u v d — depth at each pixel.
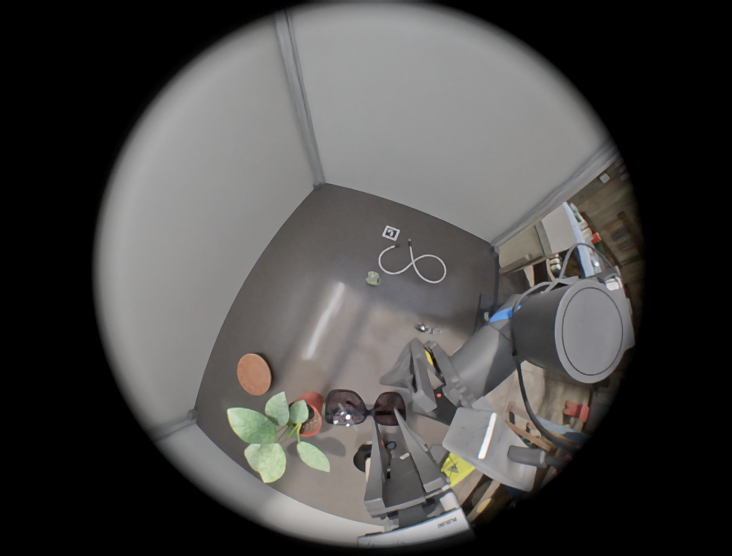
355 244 0.596
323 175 0.690
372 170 0.577
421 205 0.648
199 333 0.341
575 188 0.191
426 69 0.182
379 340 0.465
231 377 0.374
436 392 0.156
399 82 0.236
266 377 0.388
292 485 0.218
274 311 0.485
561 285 0.073
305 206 0.674
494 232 0.562
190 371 0.295
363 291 0.526
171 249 0.211
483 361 0.095
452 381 0.089
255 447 0.170
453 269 0.567
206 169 0.225
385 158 0.500
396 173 0.547
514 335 0.080
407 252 0.589
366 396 0.393
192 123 0.128
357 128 0.415
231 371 0.383
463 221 0.609
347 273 0.549
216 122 0.176
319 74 0.245
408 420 0.359
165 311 0.215
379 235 0.615
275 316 0.479
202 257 0.313
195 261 0.292
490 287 0.541
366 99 0.308
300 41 0.140
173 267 0.227
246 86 0.171
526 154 0.244
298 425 0.258
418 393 0.081
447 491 0.141
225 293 0.438
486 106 0.203
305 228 0.623
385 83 0.248
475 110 0.227
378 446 0.118
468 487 0.480
